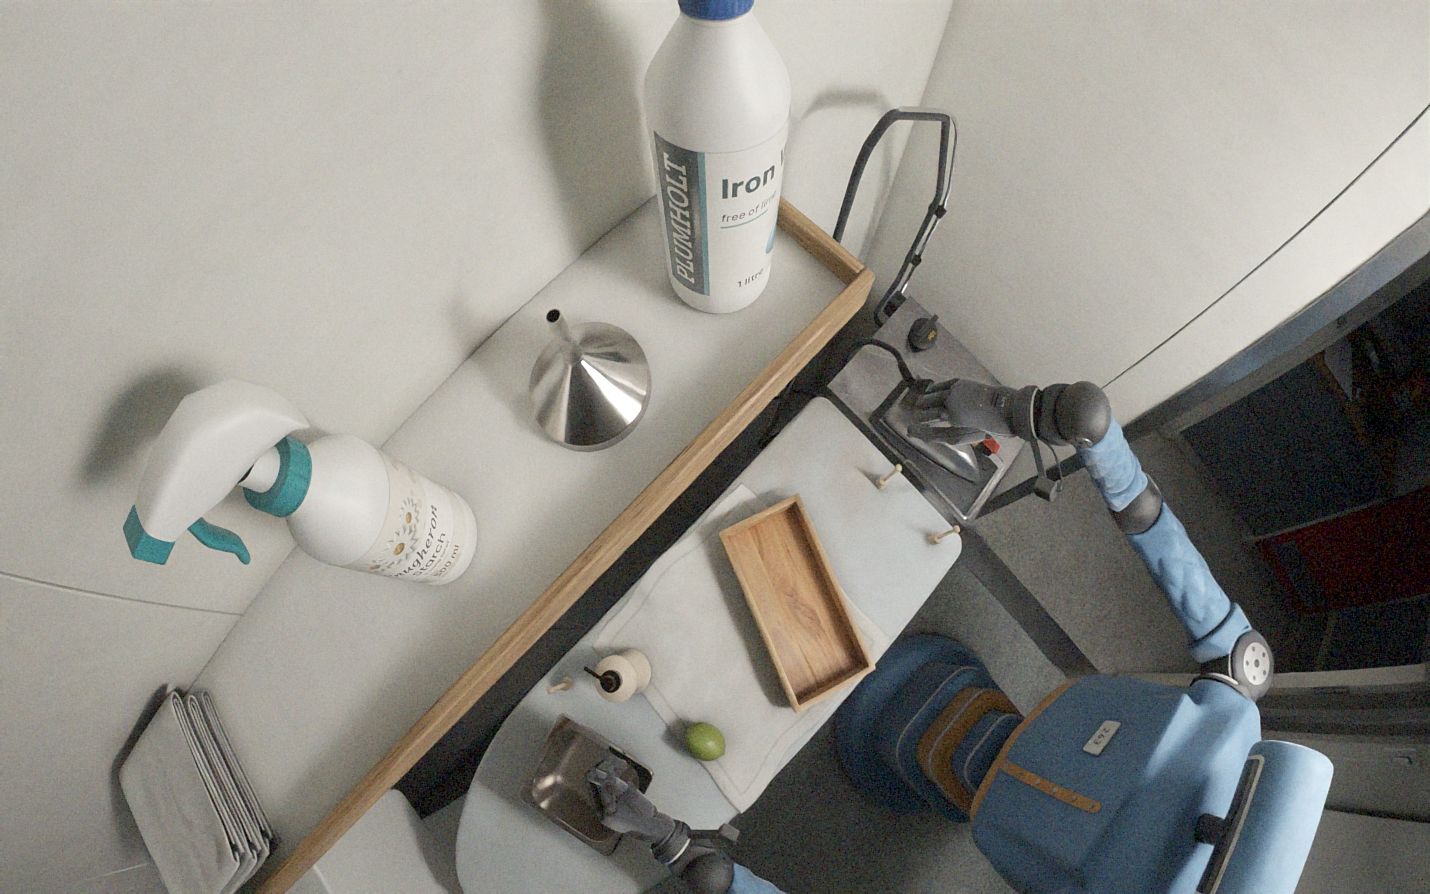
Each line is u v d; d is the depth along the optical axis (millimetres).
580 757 814
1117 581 1725
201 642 315
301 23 152
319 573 359
